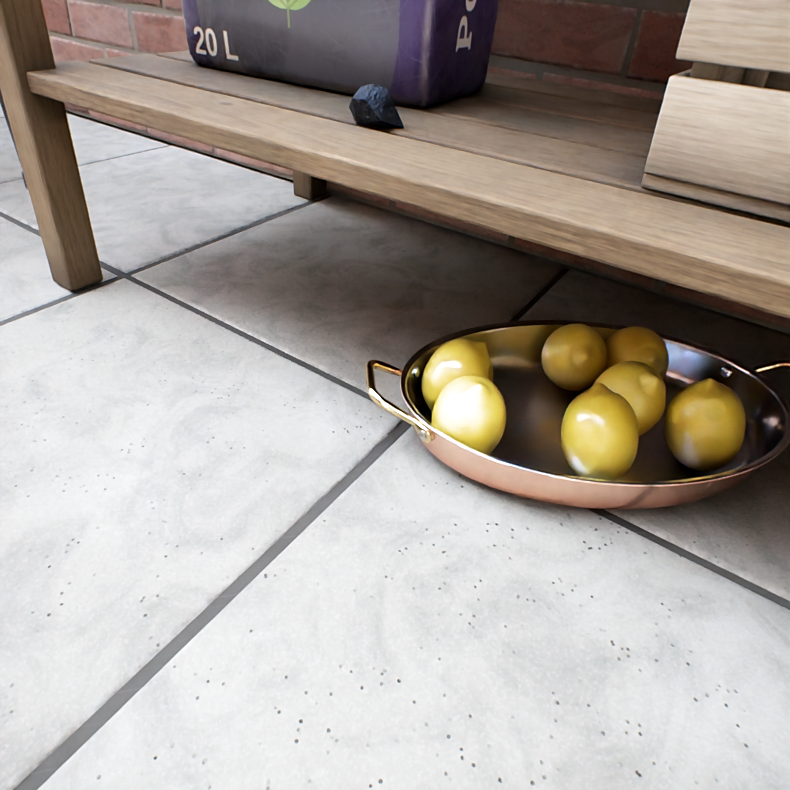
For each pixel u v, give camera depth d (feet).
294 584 1.313
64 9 4.214
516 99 2.023
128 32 3.925
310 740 1.054
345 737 1.061
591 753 1.063
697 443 1.562
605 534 1.483
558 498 1.473
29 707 1.070
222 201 3.257
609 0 2.272
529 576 1.366
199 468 1.585
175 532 1.407
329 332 2.193
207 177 3.582
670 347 1.974
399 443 1.717
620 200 1.181
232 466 1.598
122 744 1.031
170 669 1.143
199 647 1.182
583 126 1.730
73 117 4.608
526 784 1.017
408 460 1.661
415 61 1.703
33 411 1.738
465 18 1.777
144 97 1.711
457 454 1.516
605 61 2.356
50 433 1.665
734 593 1.362
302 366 2.017
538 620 1.275
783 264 0.958
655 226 1.070
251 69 2.052
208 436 1.690
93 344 2.043
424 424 1.547
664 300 2.570
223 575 1.318
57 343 2.036
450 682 1.154
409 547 1.414
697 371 1.948
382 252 2.820
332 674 1.153
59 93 1.860
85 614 1.224
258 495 1.517
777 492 1.635
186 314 2.245
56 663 1.138
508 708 1.119
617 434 1.485
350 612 1.265
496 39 2.565
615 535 1.482
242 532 1.418
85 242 2.293
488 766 1.036
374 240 2.935
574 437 1.534
